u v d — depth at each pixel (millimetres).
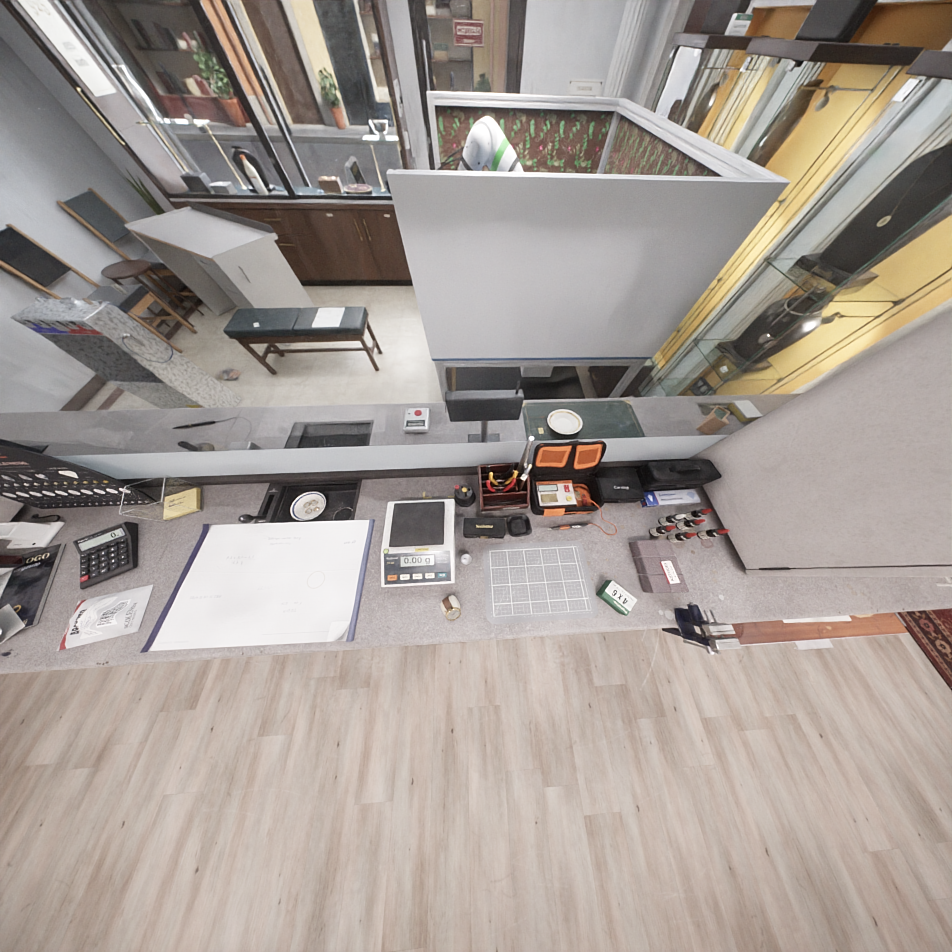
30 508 656
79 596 562
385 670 1296
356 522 652
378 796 1087
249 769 1116
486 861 1010
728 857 1029
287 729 1181
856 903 981
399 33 1863
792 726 1227
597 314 1031
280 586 575
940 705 1279
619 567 619
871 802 1112
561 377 2052
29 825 1027
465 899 965
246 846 1014
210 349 2471
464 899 965
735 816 1083
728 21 1117
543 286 922
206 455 583
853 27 793
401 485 713
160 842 1014
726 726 1222
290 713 1208
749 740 1200
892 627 674
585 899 971
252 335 1939
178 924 924
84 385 2103
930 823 1086
